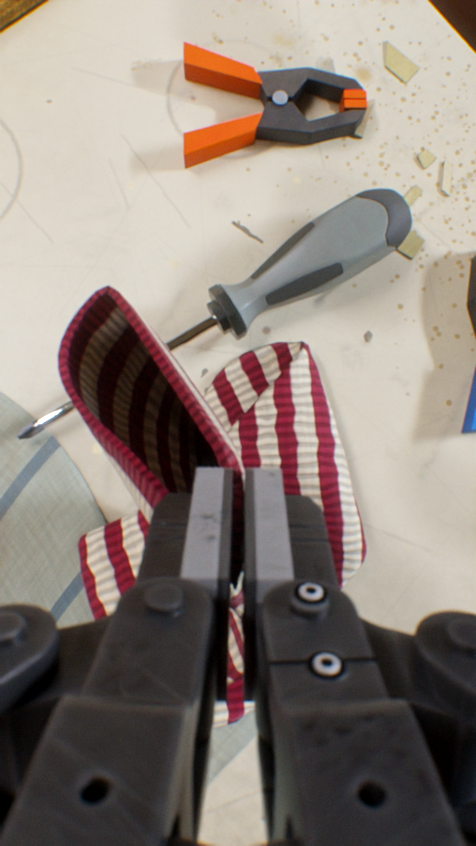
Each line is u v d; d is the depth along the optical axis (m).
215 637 0.088
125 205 0.315
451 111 0.328
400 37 0.332
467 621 0.080
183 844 0.057
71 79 0.323
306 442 0.285
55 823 0.051
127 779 0.055
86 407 0.144
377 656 0.083
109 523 0.286
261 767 0.085
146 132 0.321
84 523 0.292
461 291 0.315
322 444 0.286
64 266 0.310
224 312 0.284
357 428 0.304
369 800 0.056
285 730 0.061
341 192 0.320
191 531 0.102
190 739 0.067
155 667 0.074
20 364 0.303
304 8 0.333
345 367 0.308
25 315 0.306
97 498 0.296
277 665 0.074
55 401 0.301
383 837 0.051
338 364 0.308
